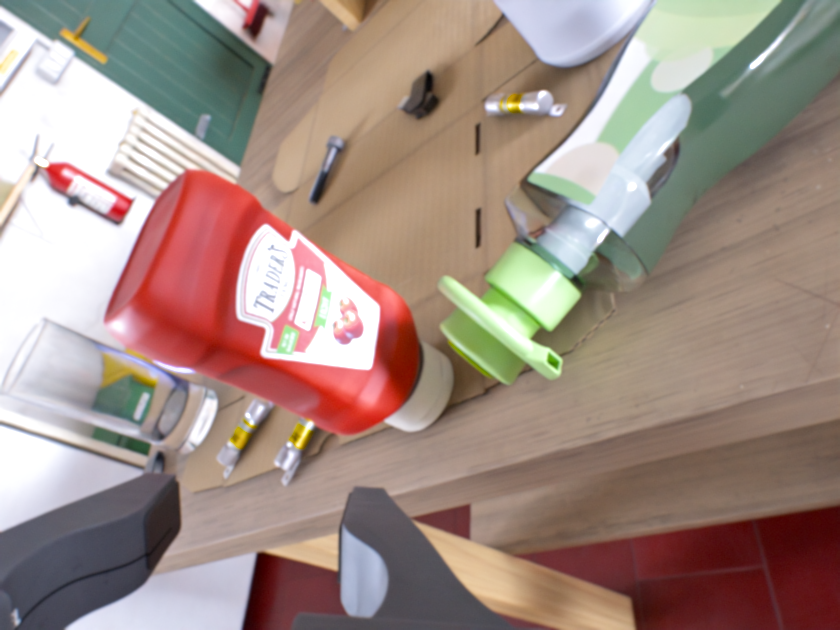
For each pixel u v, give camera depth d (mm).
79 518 142
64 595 137
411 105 499
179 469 534
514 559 814
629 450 260
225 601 1625
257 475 432
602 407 259
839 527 845
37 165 2231
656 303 264
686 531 985
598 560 1066
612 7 342
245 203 264
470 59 486
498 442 291
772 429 236
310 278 279
